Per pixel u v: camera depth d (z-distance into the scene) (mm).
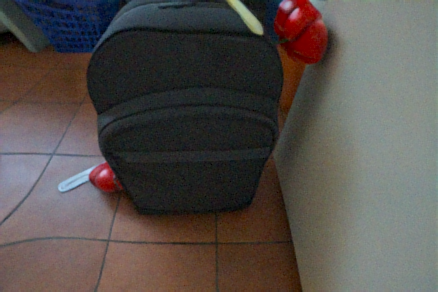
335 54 331
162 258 490
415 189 196
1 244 496
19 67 969
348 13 293
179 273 472
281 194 616
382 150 235
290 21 317
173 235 527
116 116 312
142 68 293
